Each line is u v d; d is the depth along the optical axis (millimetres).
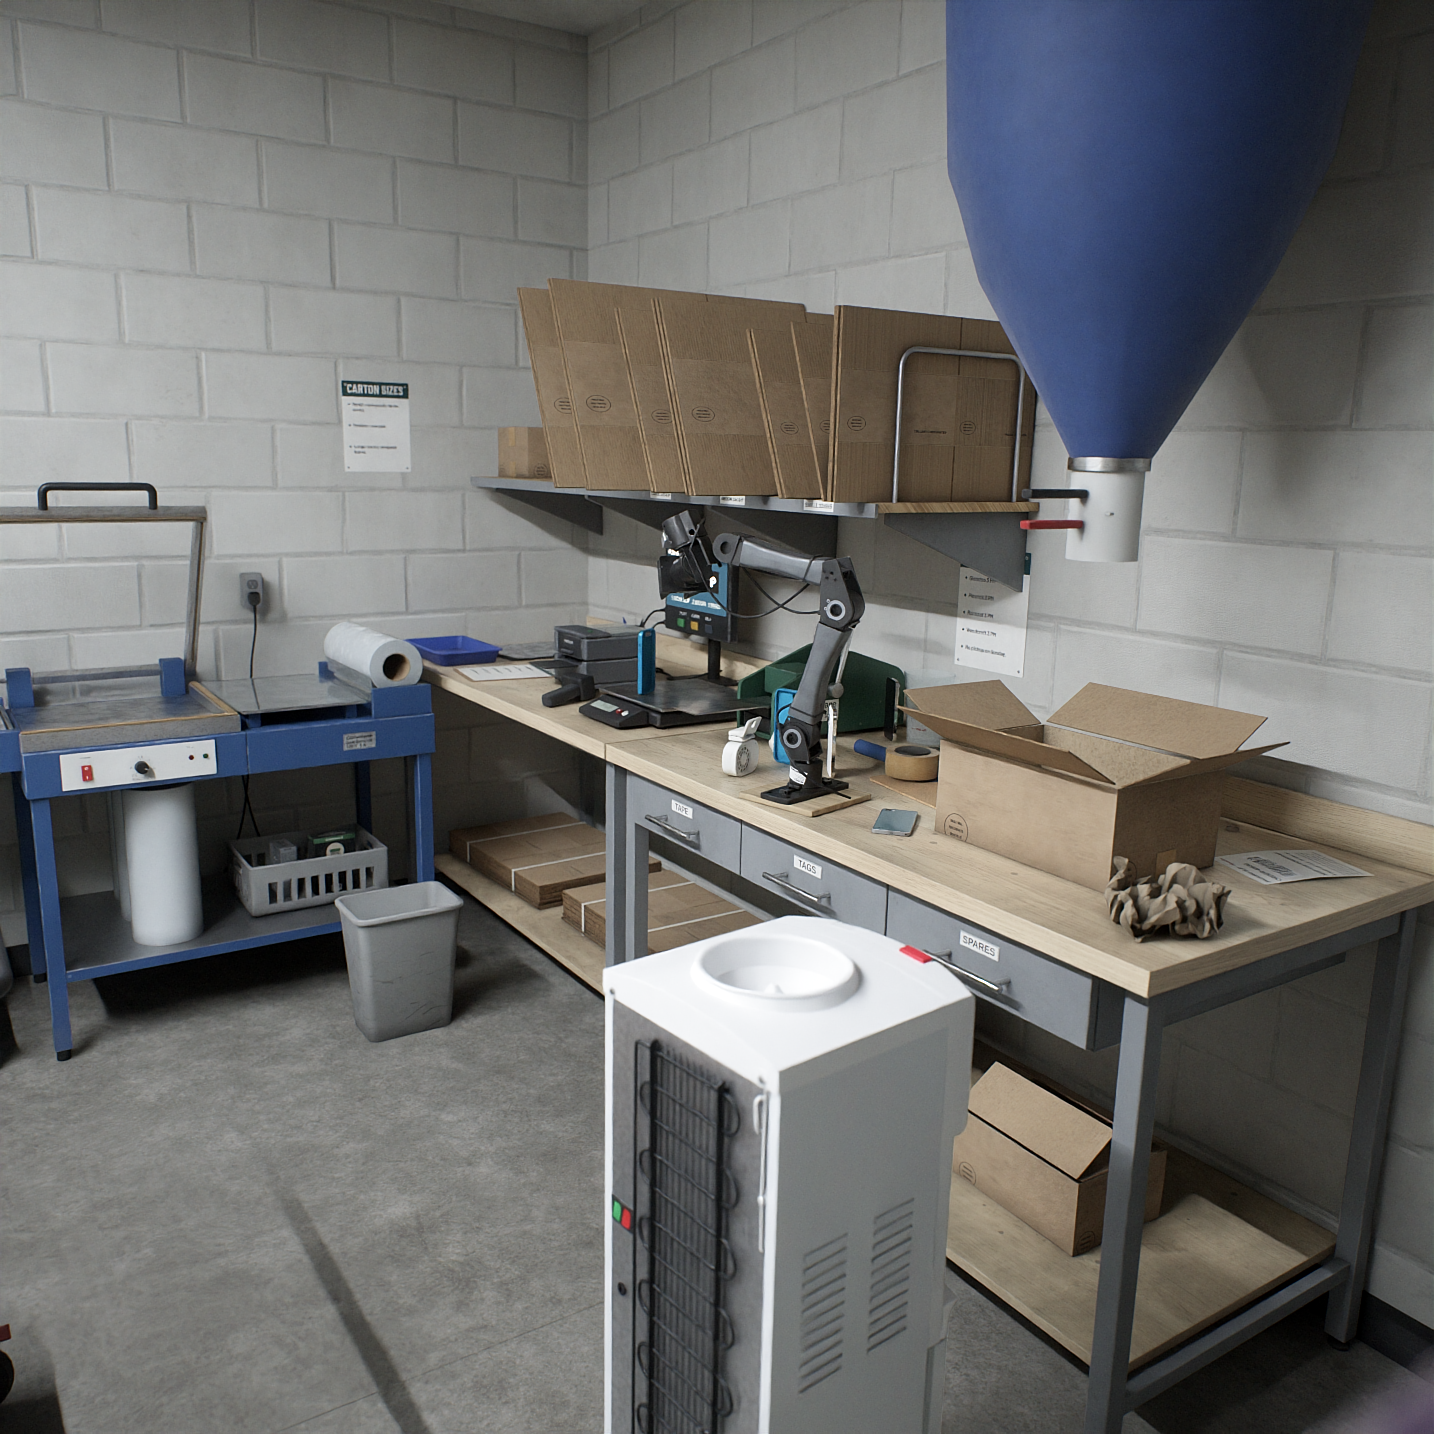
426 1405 2074
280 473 3839
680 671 3844
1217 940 1762
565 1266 2434
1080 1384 2152
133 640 3697
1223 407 2322
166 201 3531
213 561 3779
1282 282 2202
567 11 3891
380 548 4054
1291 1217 2303
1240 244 1774
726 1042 1308
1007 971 1909
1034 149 1760
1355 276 2094
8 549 3476
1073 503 2044
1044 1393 2129
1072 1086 2799
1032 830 2053
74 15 3330
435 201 3945
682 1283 1434
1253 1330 2054
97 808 3728
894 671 3044
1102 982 1786
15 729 3058
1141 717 2240
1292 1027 2329
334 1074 3159
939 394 2532
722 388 2717
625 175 4009
